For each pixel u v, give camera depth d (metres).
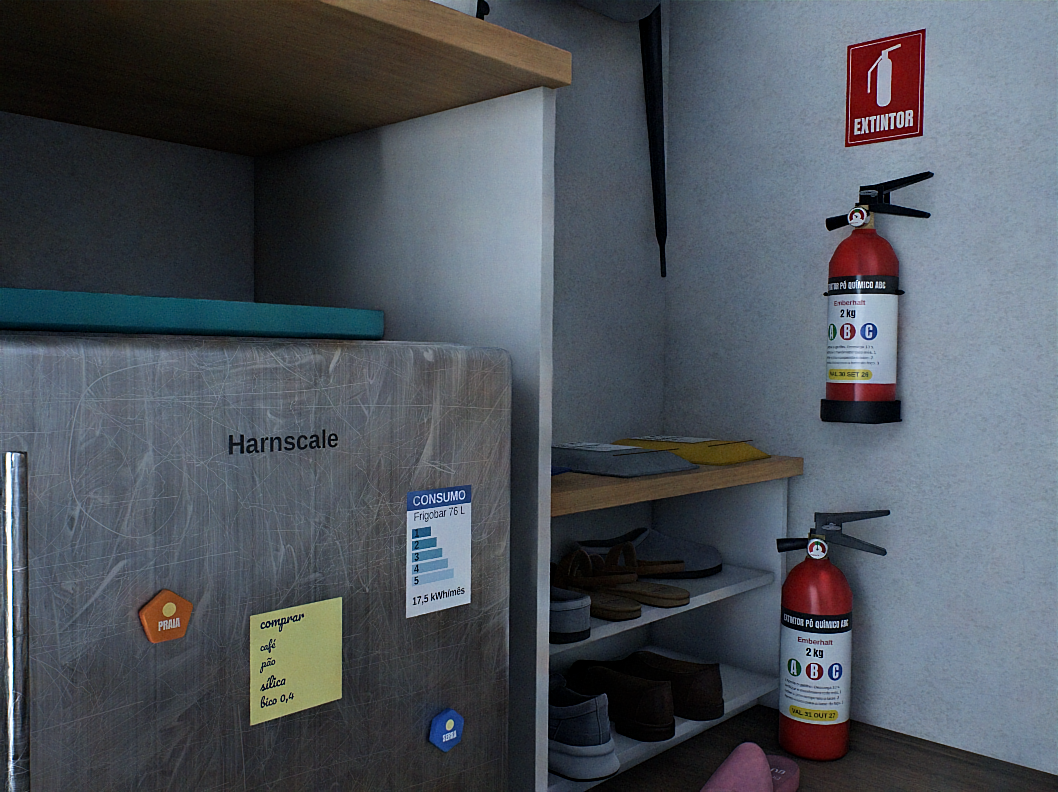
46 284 1.054
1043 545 1.454
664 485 1.374
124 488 0.592
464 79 0.879
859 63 1.630
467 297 0.969
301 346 0.686
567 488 1.242
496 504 0.832
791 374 1.730
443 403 0.783
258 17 0.724
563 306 1.688
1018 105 1.465
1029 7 1.452
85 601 0.577
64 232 1.066
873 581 1.635
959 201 1.527
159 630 0.602
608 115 1.762
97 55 0.820
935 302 1.555
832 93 1.666
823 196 1.681
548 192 0.904
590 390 1.750
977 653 1.522
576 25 1.688
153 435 0.604
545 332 0.908
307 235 1.155
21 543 0.508
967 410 1.525
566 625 1.251
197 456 0.626
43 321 0.638
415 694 0.771
